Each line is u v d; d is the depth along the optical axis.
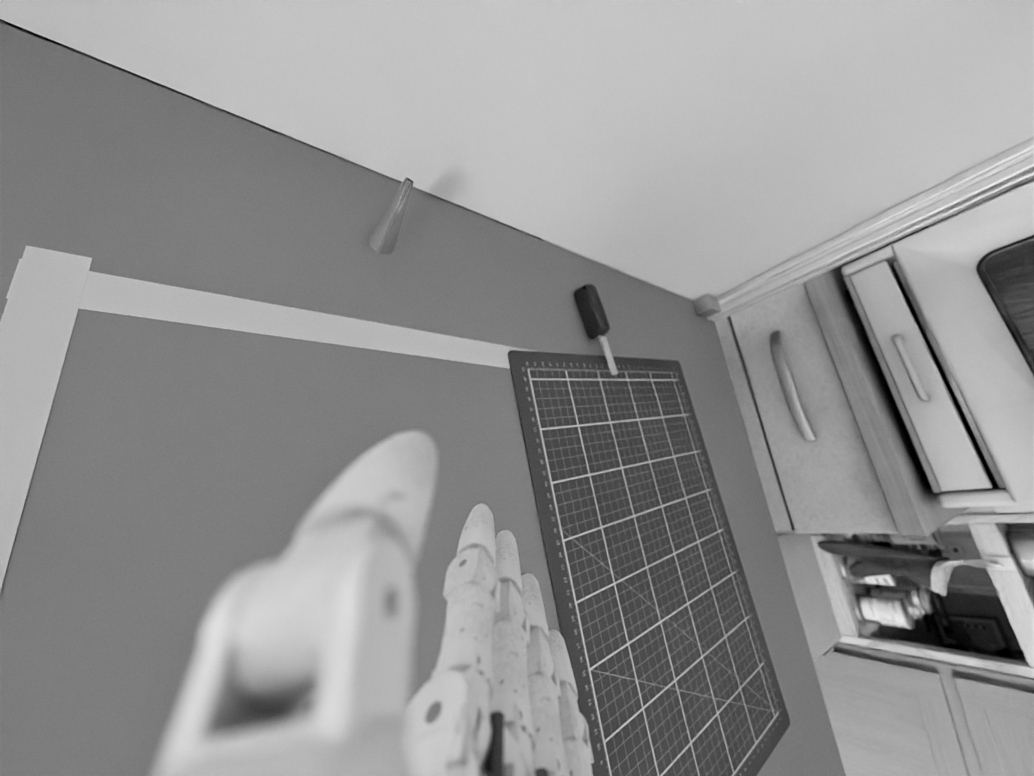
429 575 0.255
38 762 0.149
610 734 0.293
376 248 0.306
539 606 0.146
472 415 0.313
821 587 0.710
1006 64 0.299
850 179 0.401
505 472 0.314
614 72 0.274
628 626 0.335
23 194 0.197
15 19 0.214
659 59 0.269
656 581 0.373
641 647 0.336
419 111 0.286
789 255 0.528
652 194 0.392
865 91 0.308
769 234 0.477
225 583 0.196
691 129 0.325
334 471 0.241
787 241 0.496
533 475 0.326
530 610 0.141
